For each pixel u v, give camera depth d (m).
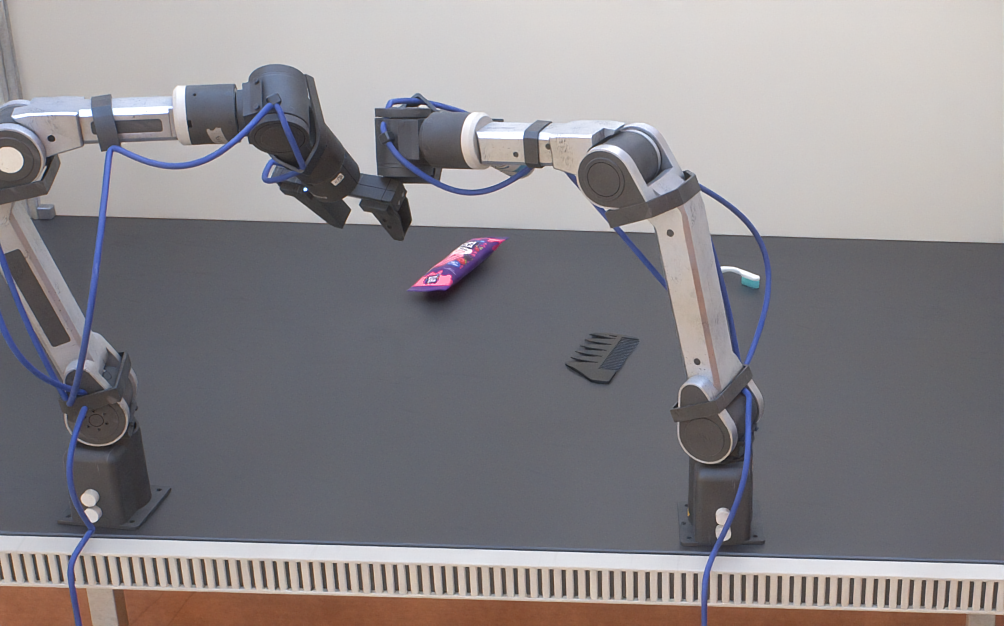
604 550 1.993
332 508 2.053
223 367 2.355
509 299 2.566
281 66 1.880
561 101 2.706
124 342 2.411
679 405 1.952
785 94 2.698
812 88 2.693
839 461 2.181
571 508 2.067
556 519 2.045
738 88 2.694
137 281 2.585
